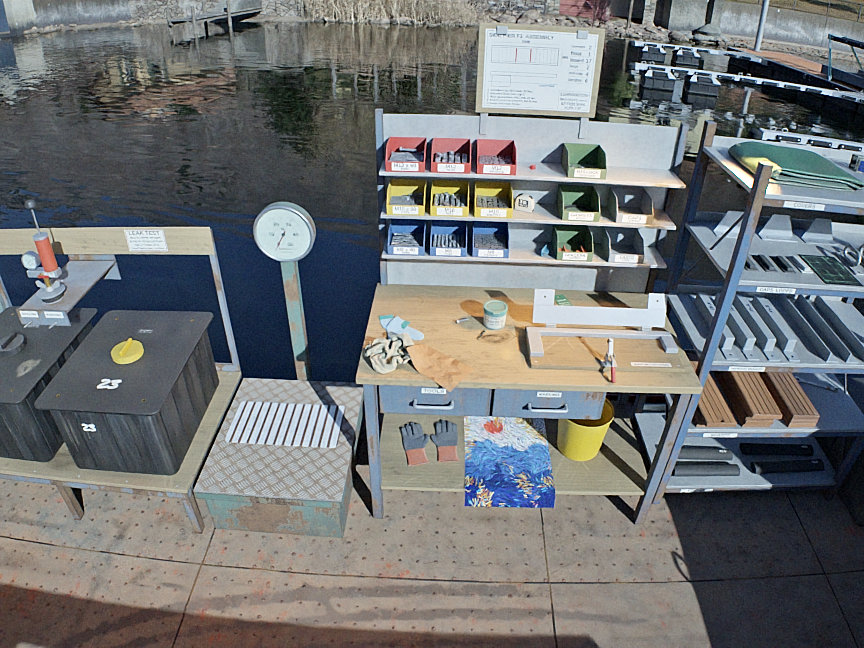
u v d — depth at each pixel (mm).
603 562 2471
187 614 2225
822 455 2798
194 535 2549
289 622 2224
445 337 2373
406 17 24312
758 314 2521
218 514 2520
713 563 2446
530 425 2872
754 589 2324
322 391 2943
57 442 2521
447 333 2396
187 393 2571
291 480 2459
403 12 25017
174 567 2404
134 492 2423
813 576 2354
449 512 2701
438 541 2567
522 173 2247
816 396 2626
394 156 2294
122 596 2266
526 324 2458
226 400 2871
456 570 2444
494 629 2219
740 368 2254
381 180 2419
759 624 2185
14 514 2567
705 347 2227
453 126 2297
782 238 2343
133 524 2578
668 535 2581
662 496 2698
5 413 2295
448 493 2795
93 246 2641
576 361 2222
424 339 2360
